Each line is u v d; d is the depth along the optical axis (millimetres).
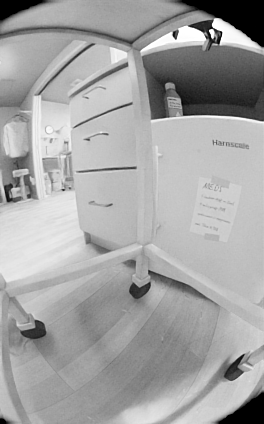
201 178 267
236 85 193
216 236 276
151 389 123
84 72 1737
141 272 345
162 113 406
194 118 225
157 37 94
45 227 999
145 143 240
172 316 307
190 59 172
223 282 281
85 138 436
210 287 171
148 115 224
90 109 420
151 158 257
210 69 182
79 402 94
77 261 594
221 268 280
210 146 228
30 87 1588
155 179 303
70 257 624
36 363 172
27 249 690
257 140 145
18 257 611
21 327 206
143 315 327
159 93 371
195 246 322
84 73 1773
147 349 226
